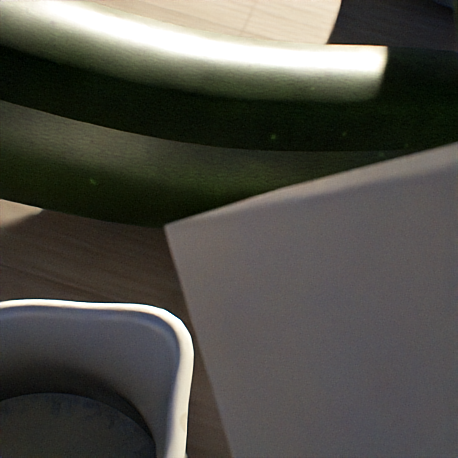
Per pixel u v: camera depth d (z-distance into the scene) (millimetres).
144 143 230
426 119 237
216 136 232
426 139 237
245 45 244
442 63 245
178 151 232
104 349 188
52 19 232
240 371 51
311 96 237
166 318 183
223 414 56
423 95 239
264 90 236
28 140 228
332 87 238
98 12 239
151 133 230
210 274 51
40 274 257
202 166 233
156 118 230
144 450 213
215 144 232
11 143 227
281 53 243
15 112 225
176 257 56
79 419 216
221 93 234
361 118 236
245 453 54
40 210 266
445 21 308
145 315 183
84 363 193
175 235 55
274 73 238
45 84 226
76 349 189
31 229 263
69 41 230
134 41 235
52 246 261
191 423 240
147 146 230
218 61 238
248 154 233
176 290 257
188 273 54
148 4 303
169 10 302
